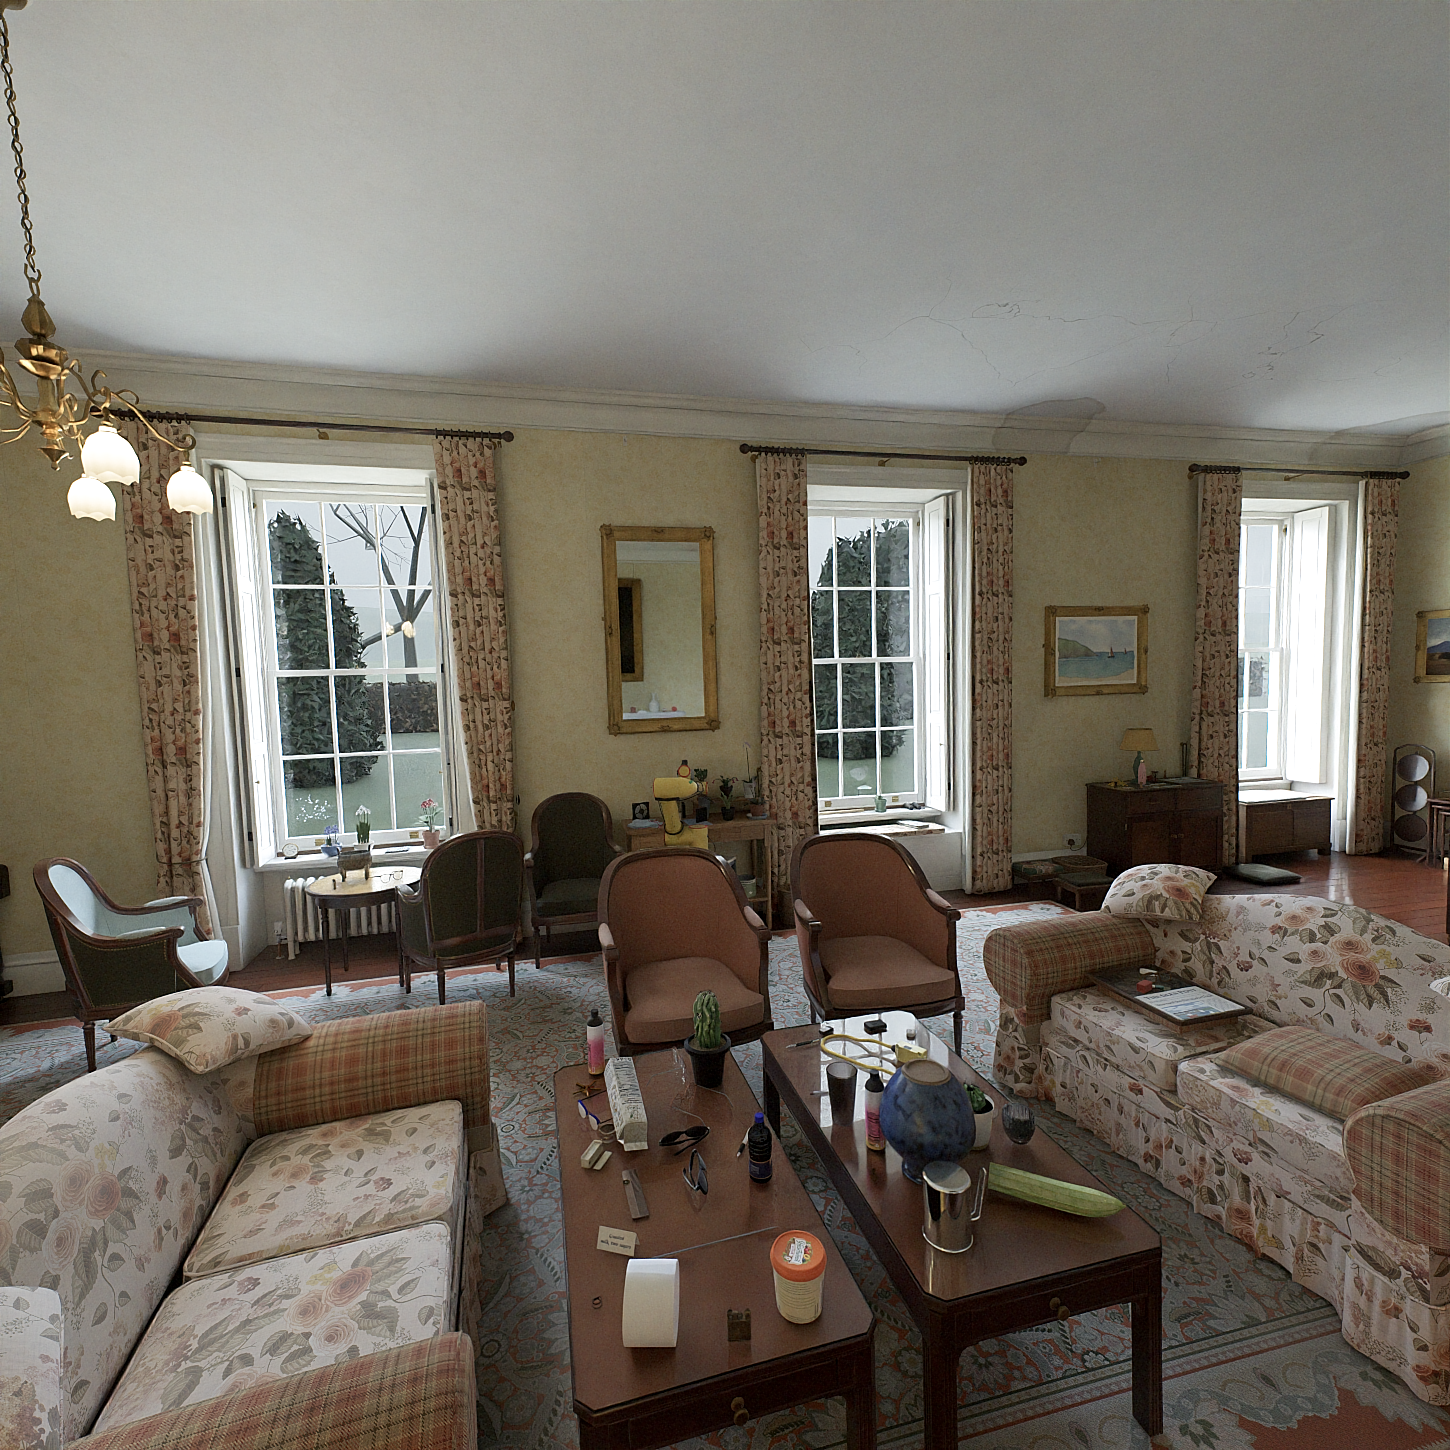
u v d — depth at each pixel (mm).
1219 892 5595
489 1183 2396
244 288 3475
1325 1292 2018
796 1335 1459
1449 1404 1762
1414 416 5856
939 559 5780
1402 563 6615
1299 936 2675
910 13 2134
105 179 2746
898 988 3108
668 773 5209
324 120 2472
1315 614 6717
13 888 4321
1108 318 4000
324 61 2247
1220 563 6024
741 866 5385
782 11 2113
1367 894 5478
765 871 5005
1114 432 5757
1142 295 3770
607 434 4960
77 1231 1467
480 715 4712
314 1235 1771
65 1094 1646
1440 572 6353
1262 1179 2168
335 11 2088
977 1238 1691
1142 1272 1658
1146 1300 1670
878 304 3755
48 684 4297
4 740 4265
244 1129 2167
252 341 3995
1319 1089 2144
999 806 5682
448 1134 2137
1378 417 5840
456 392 4589
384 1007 3981
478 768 4742
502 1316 2034
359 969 4540
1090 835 6016
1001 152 2702
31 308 2034
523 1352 1925
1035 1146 2005
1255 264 3530
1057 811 6014
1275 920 2765
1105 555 5967
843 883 3732
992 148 2680
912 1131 1798
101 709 4365
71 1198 1481
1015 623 5809
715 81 2344
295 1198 1881
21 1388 1077
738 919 3361
